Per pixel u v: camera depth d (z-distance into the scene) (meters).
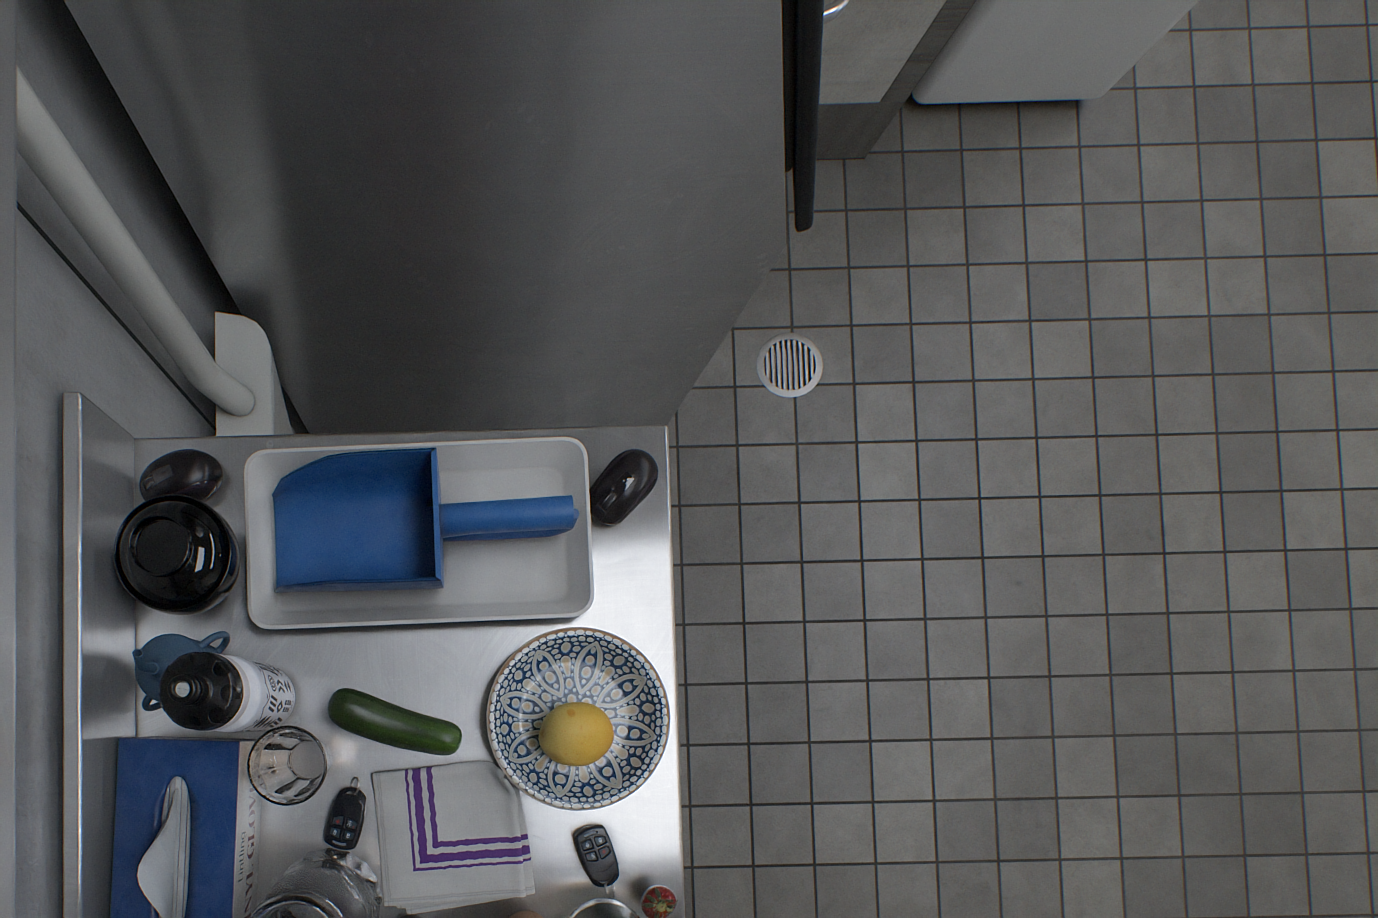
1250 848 1.551
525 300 0.950
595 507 0.684
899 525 1.585
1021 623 1.574
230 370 0.923
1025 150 1.617
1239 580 1.575
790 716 1.570
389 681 0.699
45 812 0.584
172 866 0.619
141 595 0.627
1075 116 1.619
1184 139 1.615
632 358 1.110
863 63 1.382
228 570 0.630
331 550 0.696
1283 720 1.562
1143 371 1.595
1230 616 1.572
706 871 1.558
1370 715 1.561
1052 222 1.610
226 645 0.675
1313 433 1.586
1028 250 1.608
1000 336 1.600
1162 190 1.611
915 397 1.596
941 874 1.554
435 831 0.686
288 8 0.555
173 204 0.874
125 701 0.677
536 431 0.707
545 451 0.686
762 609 1.580
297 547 0.696
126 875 0.618
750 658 1.576
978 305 1.604
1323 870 1.548
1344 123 1.614
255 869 0.680
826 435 1.594
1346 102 1.616
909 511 1.586
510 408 1.279
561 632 0.669
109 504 0.656
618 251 0.854
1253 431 1.587
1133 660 1.569
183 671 0.513
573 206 0.777
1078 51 1.460
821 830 1.560
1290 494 1.581
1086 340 1.599
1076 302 1.602
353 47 0.588
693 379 1.185
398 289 0.919
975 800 1.560
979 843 1.556
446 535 0.633
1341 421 1.587
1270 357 1.594
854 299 1.606
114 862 0.619
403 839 0.686
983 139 1.619
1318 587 1.573
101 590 0.638
